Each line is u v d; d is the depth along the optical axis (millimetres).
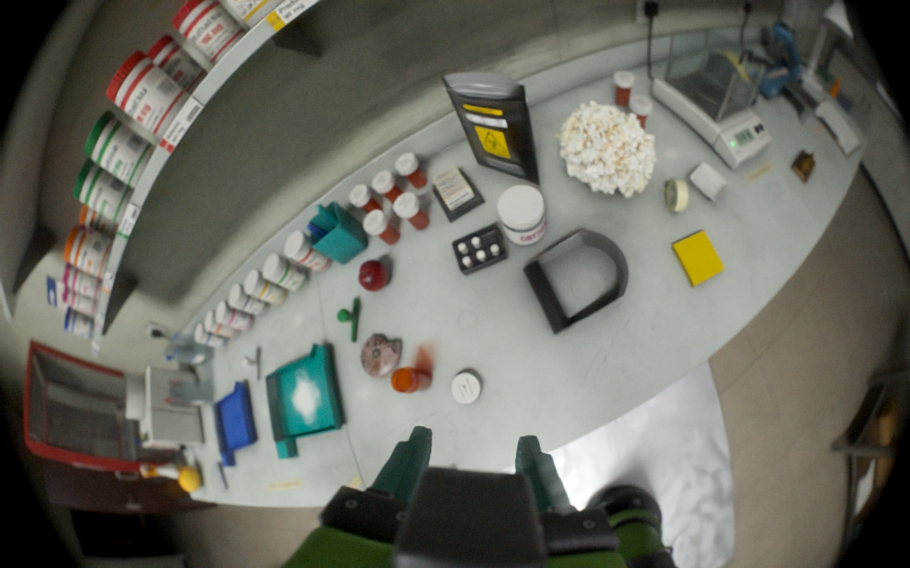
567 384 365
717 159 374
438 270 501
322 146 487
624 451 412
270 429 514
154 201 354
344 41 331
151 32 126
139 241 388
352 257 578
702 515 284
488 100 340
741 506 554
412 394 438
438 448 392
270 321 624
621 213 419
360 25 317
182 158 336
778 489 463
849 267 522
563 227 448
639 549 224
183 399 598
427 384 436
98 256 197
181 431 530
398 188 612
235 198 478
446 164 587
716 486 298
